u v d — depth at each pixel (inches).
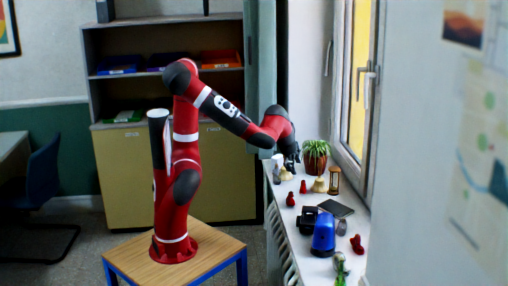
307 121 92.32
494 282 24.42
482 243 25.75
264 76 84.81
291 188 81.90
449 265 30.12
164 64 119.91
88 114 128.04
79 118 128.15
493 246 24.58
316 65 88.10
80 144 131.13
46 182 111.38
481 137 25.47
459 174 28.24
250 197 126.37
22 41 117.79
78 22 118.00
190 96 62.79
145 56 123.47
